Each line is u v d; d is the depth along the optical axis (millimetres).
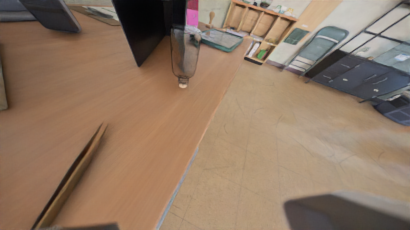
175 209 573
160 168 102
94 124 117
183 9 146
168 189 93
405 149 1365
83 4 394
